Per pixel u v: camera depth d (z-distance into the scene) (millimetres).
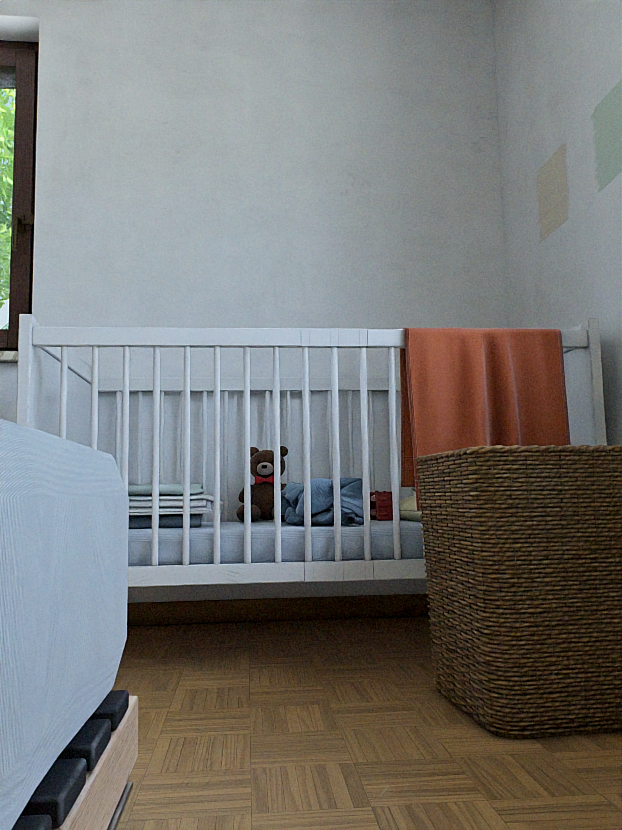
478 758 1122
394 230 2613
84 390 2265
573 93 2089
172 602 2375
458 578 1359
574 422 1912
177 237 2533
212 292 2522
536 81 2352
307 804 964
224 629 2263
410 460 1782
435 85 2696
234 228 2557
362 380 1756
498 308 2616
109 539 449
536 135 2352
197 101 2599
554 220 2216
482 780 1035
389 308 2577
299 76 2648
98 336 1701
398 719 1322
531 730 1210
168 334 1718
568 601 1233
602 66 1920
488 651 1235
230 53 2633
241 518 2223
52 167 2520
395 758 1127
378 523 2047
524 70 2452
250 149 2597
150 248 2519
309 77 2652
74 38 2583
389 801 969
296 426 2494
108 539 446
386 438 2520
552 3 2230
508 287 2606
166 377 2472
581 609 1242
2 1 2574
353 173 2624
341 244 2588
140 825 912
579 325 1865
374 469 2465
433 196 2643
